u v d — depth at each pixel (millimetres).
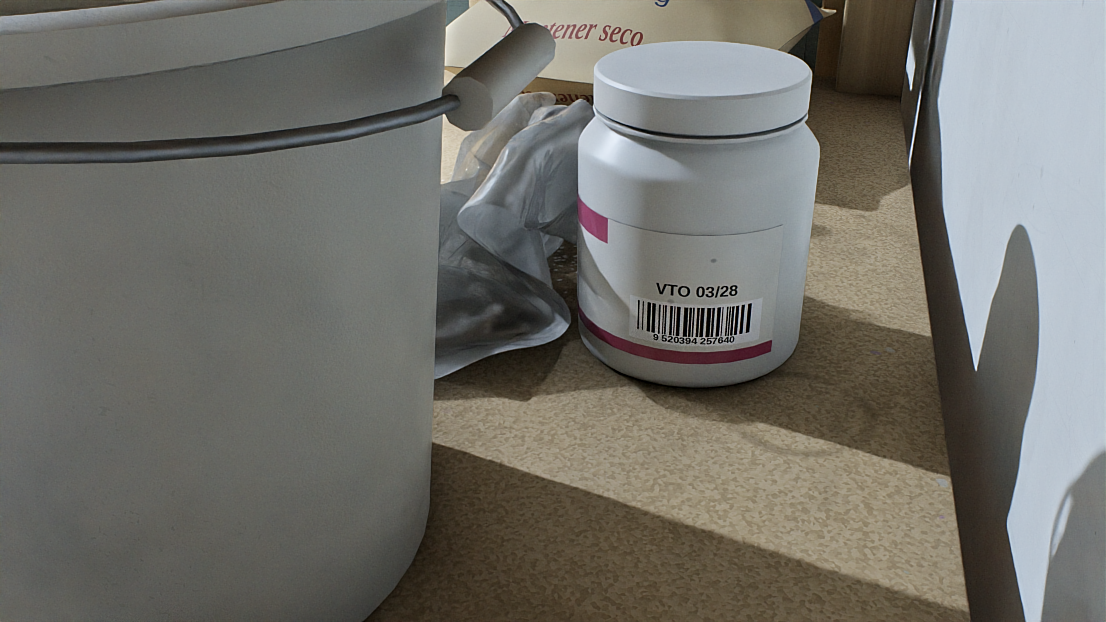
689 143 411
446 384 468
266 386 260
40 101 200
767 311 447
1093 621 282
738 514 384
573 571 358
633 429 435
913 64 1019
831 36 964
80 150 189
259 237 239
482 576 357
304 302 257
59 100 201
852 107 839
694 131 408
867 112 826
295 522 288
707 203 415
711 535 374
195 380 246
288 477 279
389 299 287
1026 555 363
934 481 401
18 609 272
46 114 201
